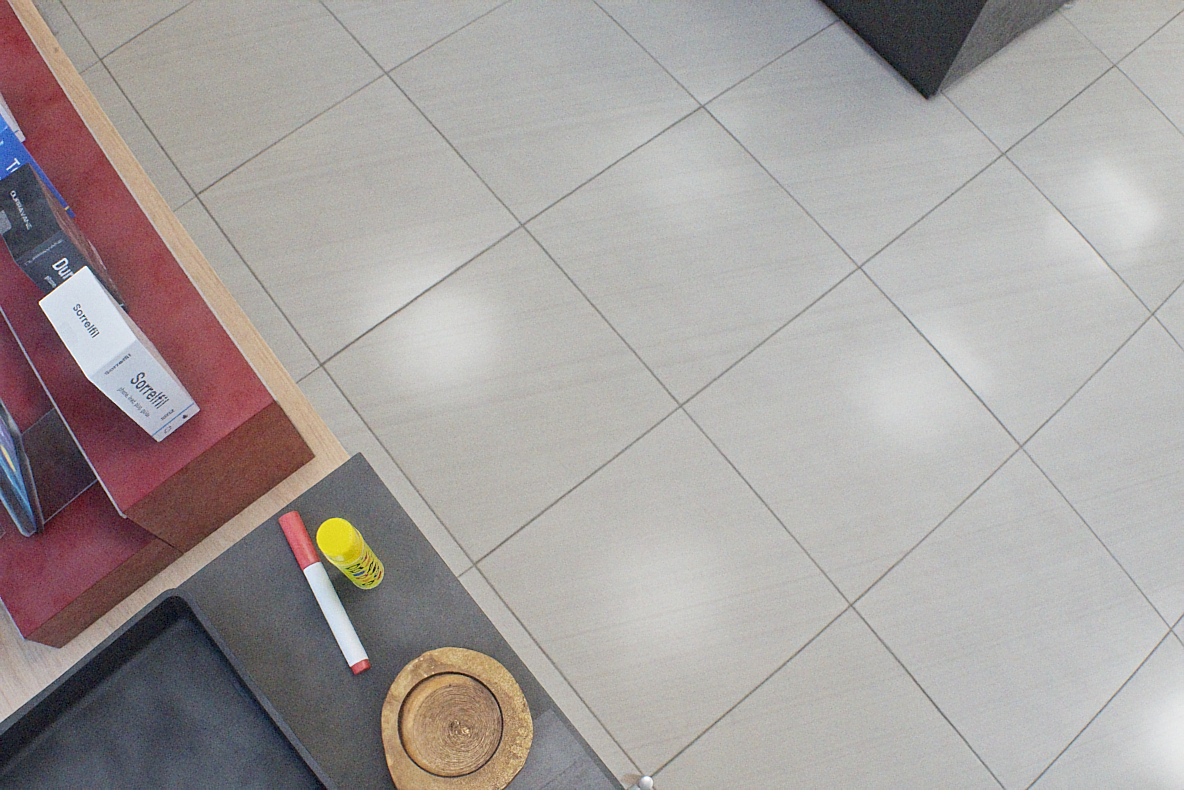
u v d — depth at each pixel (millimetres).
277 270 1874
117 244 991
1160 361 1888
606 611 1704
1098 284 1934
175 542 1043
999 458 1812
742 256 1916
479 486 1762
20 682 1033
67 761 748
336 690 780
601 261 1901
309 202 1920
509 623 1691
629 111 2008
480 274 1884
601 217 1930
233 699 771
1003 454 1815
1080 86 2091
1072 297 1922
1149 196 2010
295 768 757
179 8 2064
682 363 1845
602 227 1923
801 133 2008
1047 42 2125
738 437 1806
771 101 2030
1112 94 2090
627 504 1761
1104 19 2164
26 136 1029
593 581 1719
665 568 1730
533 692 786
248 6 2067
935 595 1729
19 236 802
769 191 1963
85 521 1002
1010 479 1799
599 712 1653
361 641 793
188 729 762
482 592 1705
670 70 2044
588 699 1658
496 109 1998
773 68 2057
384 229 1907
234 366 954
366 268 1881
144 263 985
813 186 1971
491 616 1694
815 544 1752
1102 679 1690
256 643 788
